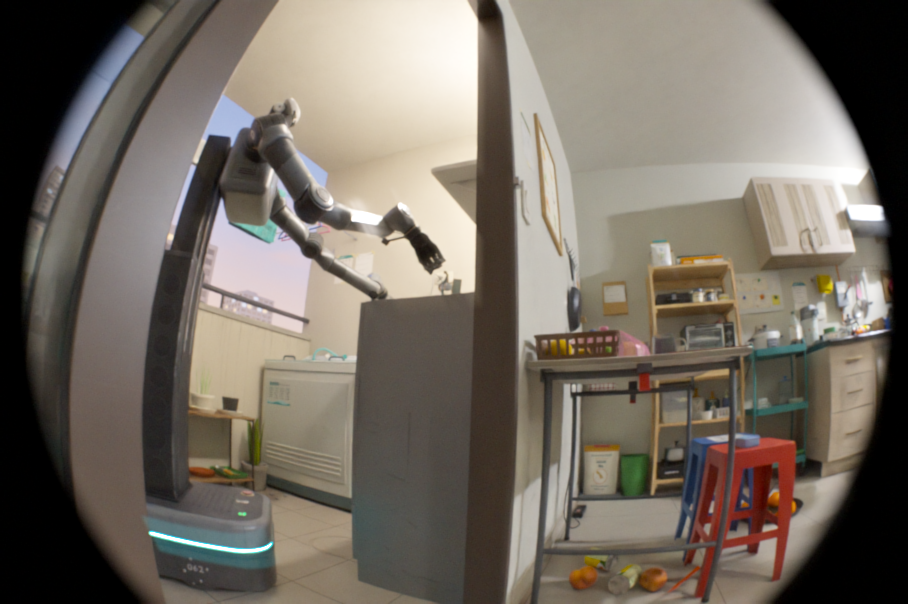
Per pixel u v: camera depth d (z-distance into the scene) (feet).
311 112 7.764
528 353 3.487
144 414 2.570
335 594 2.848
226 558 2.315
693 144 7.905
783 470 2.358
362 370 3.838
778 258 6.599
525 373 3.342
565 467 5.706
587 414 8.418
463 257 7.982
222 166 3.494
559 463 5.101
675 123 7.329
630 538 4.447
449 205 8.433
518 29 5.319
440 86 7.145
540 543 2.948
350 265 9.091
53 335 0.426
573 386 6.772
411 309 3.789
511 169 3.446
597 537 4.715
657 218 8.810
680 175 8.773
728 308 7.193
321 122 8.154
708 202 8.323
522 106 4.418
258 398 7.335
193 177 3.226
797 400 5.488
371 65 6.493
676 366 2.918
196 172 3.248
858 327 4.939
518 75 4.506
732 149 7.662
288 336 8.368
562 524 5.394
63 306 0.455
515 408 2.933
